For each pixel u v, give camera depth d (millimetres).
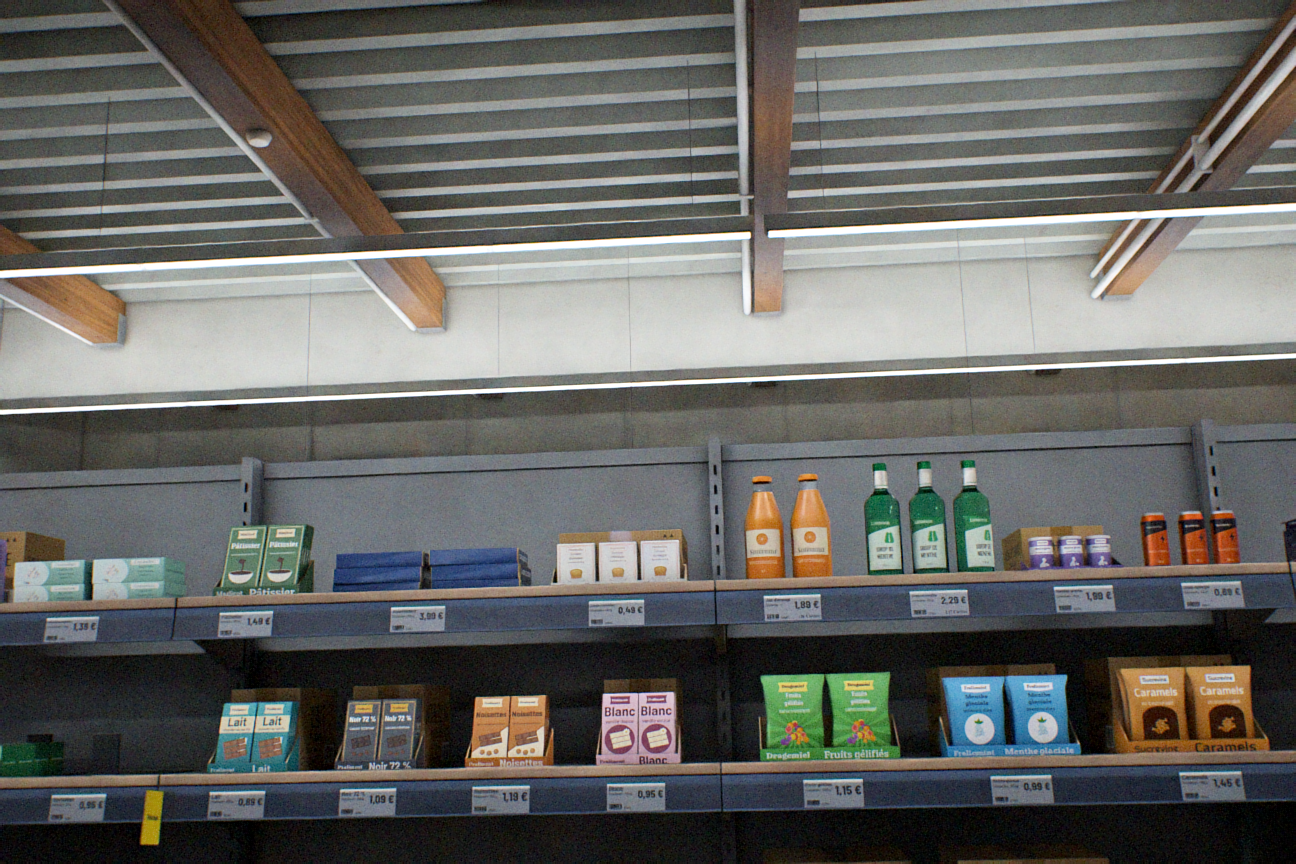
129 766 3248
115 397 7954
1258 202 5100
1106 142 6482
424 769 2707
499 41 5466
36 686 3310
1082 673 3105
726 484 3271
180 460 10271
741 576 3220
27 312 8552
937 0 5044
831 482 3250
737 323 8134
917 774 2618
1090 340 7927
